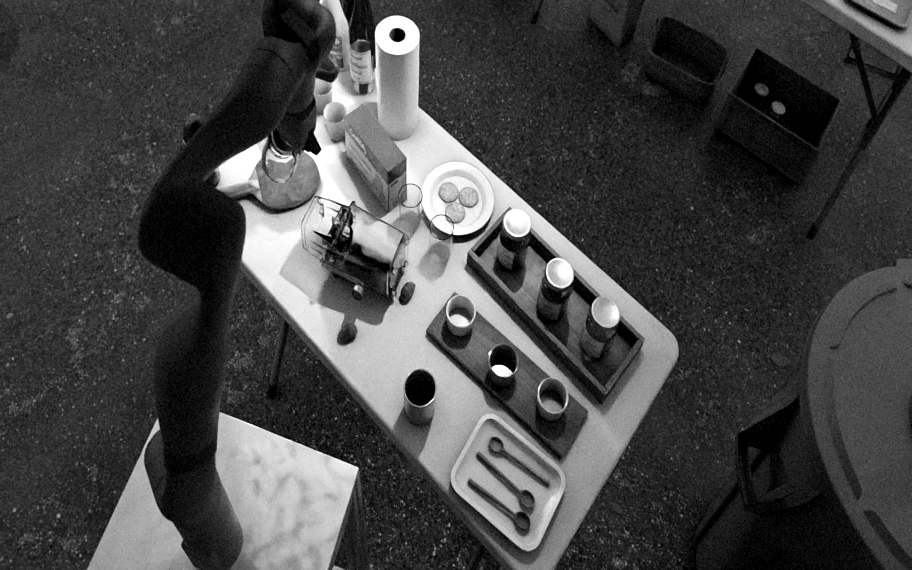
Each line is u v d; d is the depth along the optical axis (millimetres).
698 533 2108
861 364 1486
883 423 1425
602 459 1473
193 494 1045
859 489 1348
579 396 1537
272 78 895
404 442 1460
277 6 953
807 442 1428
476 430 1464
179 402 909
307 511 1364
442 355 1560
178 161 798
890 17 2223
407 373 1533
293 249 1662
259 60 900
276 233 1680
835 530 1395
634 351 1558
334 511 1368
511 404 1501
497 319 1613
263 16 967
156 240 765
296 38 966
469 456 1448
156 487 1048
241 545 1321
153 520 1336
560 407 1500
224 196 796
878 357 1497
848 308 1549
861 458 1386
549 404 1502
